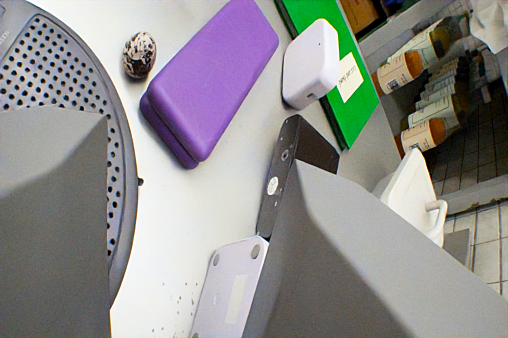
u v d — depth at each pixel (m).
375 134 0.478
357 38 2.421
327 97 0.372
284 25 0.372
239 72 0.250
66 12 0.192
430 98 0.798
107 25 0.214
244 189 0.270
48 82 0.129
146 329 0.186
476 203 0.548
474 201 0.550
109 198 0.139
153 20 0.244
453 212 0.588
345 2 2.288
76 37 0.143
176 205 0.223
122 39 0.220
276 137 0.314
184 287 0.212
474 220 0.538
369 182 0.428
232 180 0.263
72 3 0.197
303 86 0.304
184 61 0.214
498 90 1.017
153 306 0.194
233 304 0.180
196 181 0.239
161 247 0.208
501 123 0.786
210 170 0.250
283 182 0.259
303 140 0.273
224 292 0.194
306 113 0.359
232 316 0.175
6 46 0.117
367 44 0.604
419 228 0.348
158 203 0.214
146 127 0.220
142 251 0.198
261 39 0.279
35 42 0.129
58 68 0.134
